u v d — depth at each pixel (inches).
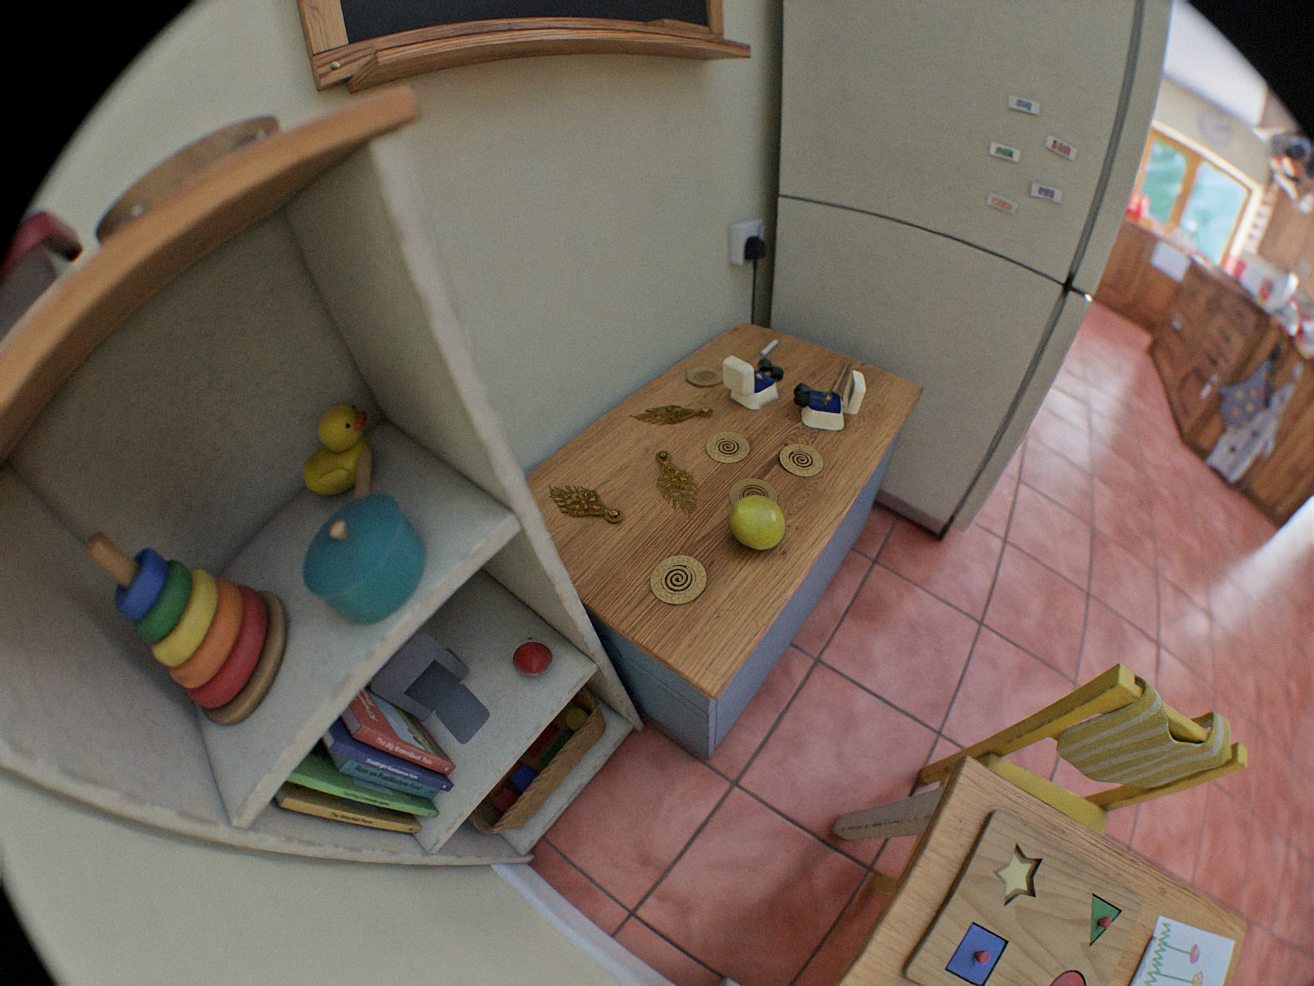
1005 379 26.45
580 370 25.44
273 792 7.95
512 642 22.02
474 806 17.71
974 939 9.74
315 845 9.73
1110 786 26.49
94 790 2.99
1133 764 13.88
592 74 13.02
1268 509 42.31
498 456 10.51
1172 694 29.84
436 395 9.70
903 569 40.74
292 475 13.21
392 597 10.03
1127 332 87.30
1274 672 27.31
